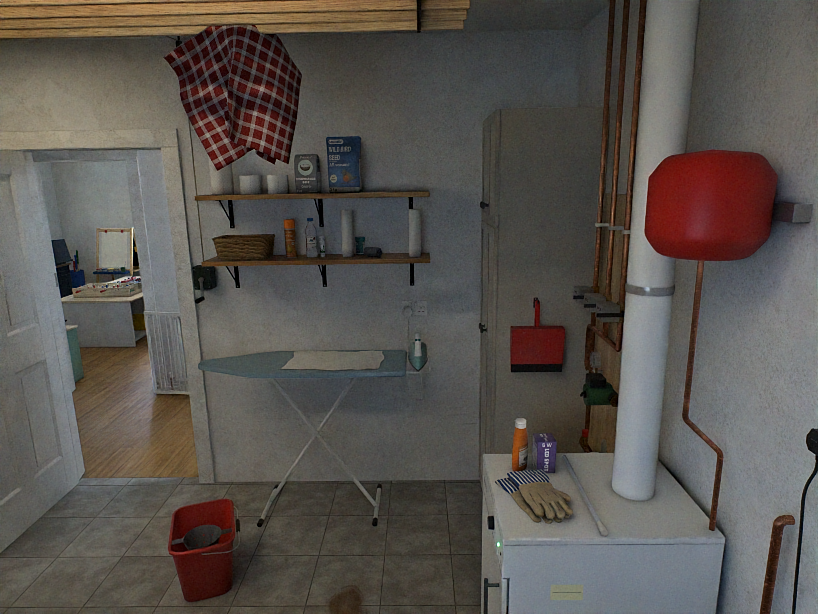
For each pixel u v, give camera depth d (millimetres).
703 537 1473
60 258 7649
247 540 2847
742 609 1450
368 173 2975
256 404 3288
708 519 1548
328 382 3251
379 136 2931
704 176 1183
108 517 3064
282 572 2610
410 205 2895
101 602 2442
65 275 8513
